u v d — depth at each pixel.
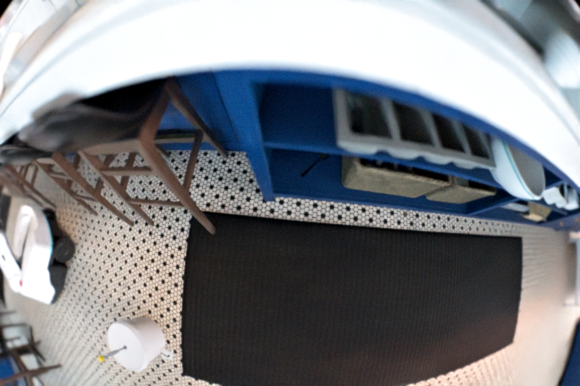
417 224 0.976
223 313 0.847
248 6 0.128
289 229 0.948
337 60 0.190
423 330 0.836
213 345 0.804
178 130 0.844
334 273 0.906
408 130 0.516
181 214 0.955
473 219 0.993
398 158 0.504
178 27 0.140
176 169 1.011
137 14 0.108
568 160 0.167
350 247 0.936
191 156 0.686
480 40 0.100
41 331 0.639
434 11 0.097
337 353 0.813
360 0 0.113
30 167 1.008
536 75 0.089
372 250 0.934
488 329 0.812
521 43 0.084
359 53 0.175
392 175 0.633
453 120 0.451
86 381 0.618
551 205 0.552
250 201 0.980
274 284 0.888
